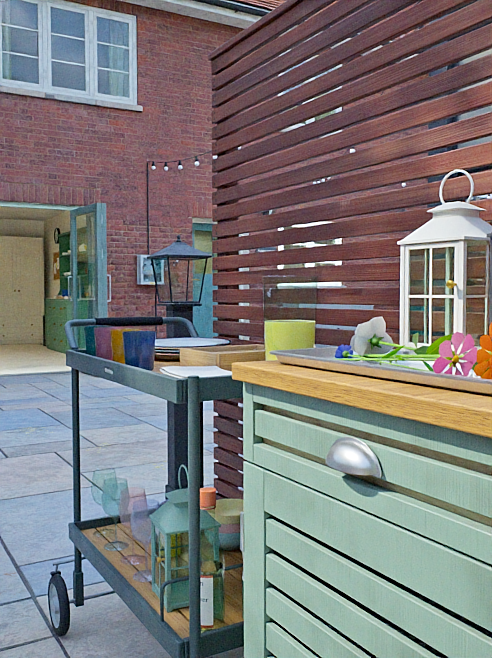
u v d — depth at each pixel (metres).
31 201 8.166
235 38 2.173
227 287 2.344
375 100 1.618
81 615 2.047
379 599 0.829
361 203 1.671
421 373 0.788
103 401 6.118
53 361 9.757
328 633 0.924
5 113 7.974
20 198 8.101
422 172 1.488
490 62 1.322
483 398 0.714
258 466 1.078
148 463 3.886
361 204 1.672
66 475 3.626
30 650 1.847
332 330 1.783
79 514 1.944
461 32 1.393
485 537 0.679
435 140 1.451
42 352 11.263
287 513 0.998
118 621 2.008
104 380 7.602
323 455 0.922
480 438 0.682
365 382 0.844
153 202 8.958
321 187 1.813
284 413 1.034
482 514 0.687
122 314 8.806
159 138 8.964
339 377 0.895
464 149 1.384
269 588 1.065
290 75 1.929
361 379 0.874
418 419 0.728
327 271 1.798
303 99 1.875
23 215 12.896
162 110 8.970
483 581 0.683
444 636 0.737
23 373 8.272
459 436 0.706
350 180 1.706
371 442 0.844
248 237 2.160
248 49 2.126
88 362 1.712
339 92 1.732
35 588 2.234
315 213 1.840
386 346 1.070
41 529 2.795
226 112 2.264
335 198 10.470
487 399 0.707
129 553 1.759
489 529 0.687
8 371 8.508
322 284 10.452
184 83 9.113
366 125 1.644
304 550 0.968
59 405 5.903
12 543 2.639
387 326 1.600
